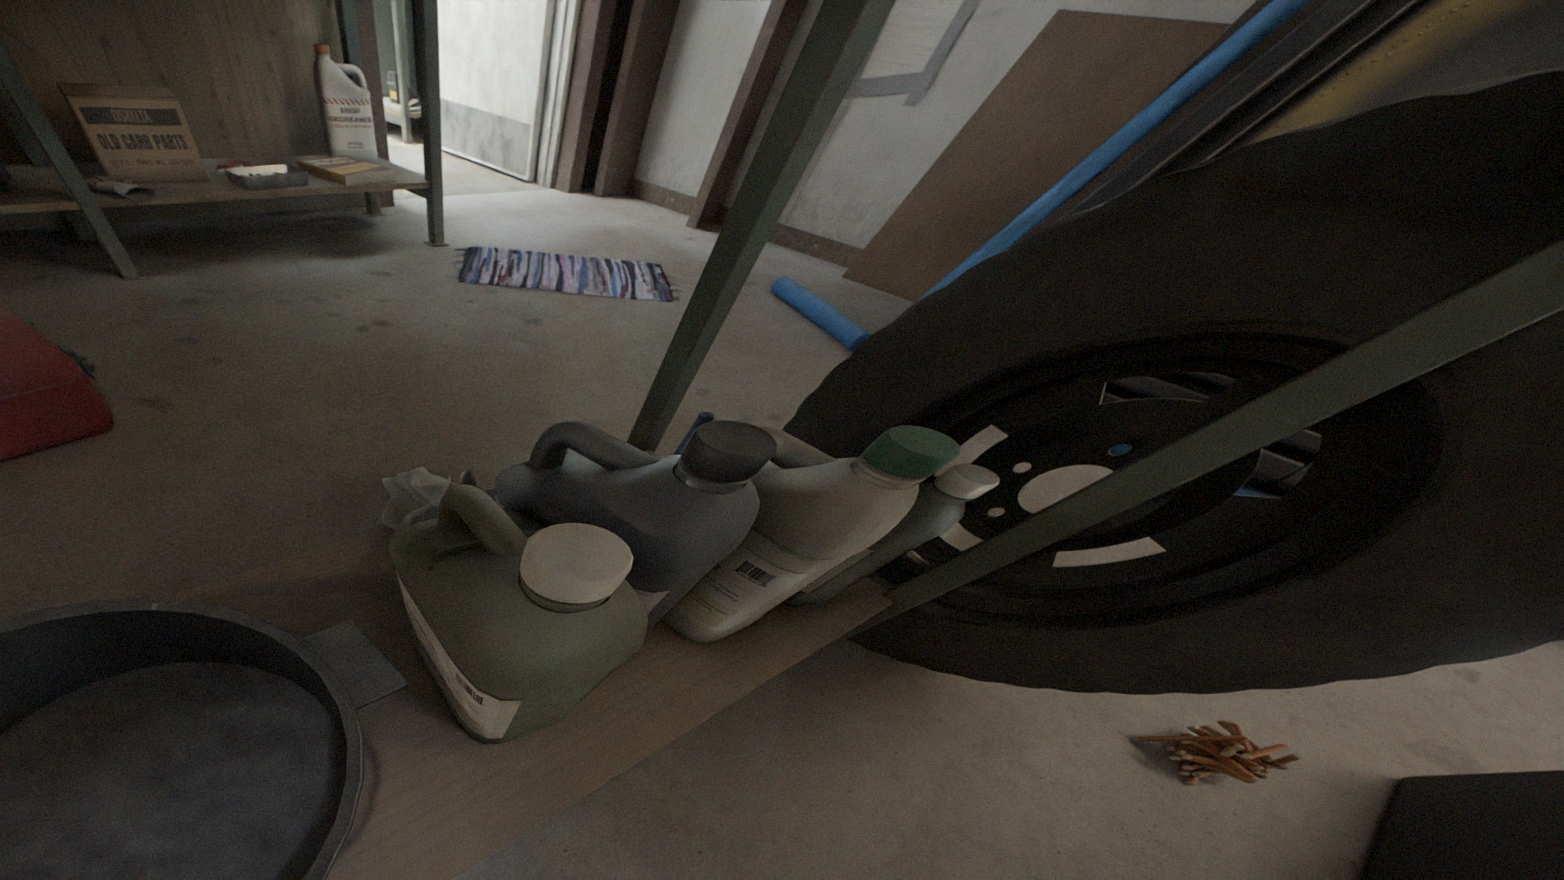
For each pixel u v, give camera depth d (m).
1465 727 0.760
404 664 0.482
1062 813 0.631
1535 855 0.529
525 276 1.649
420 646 0.419
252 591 0.525
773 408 1.223
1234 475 0.445
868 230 1.850
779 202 0.444
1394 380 0.273
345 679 0.351
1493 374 0.289
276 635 0.373
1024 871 0.584
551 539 0.195
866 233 1.860
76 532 0.812
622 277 1.703
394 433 1.046
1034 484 1.093
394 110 2.699
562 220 2.085
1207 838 0.624
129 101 1.247
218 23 1.419
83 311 1.289
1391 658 0.378
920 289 1.733
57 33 1.303
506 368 1.255
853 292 1.782
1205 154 1.020
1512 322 0.242
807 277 1.849
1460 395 0.302
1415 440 0.336
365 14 1.544
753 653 0.520
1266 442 0.317
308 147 1.749
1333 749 0.719
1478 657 0.354
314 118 1.692
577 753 0.438
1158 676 0.490
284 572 0.544
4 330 0.768
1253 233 0.312
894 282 1.773
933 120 1.570
